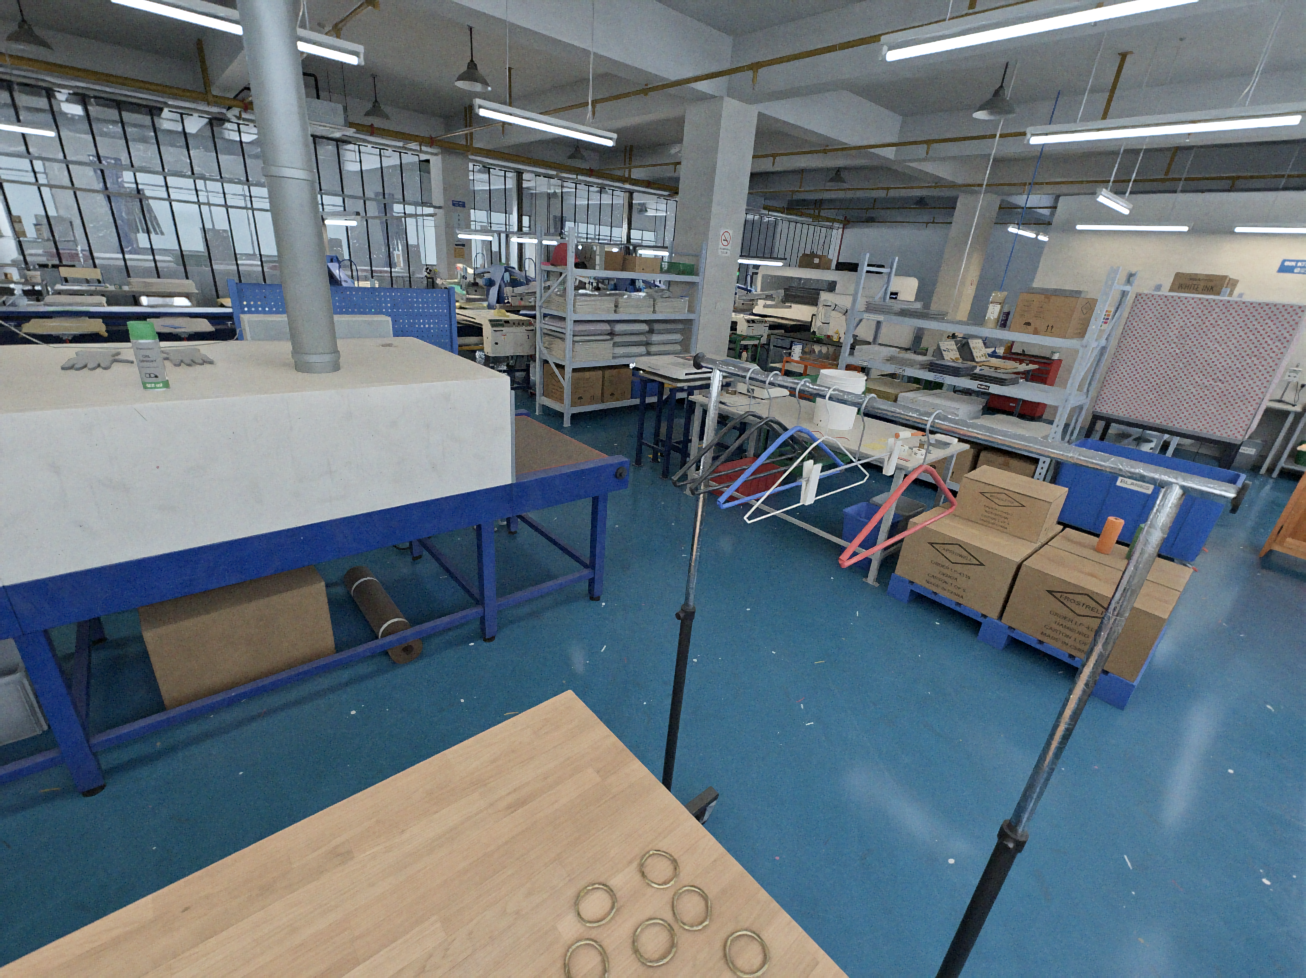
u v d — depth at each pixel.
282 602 2.348
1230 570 4.197
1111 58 5.910
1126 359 4.540
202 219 9.833
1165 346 4.352
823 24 5.443
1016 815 0.924
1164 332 4.340
